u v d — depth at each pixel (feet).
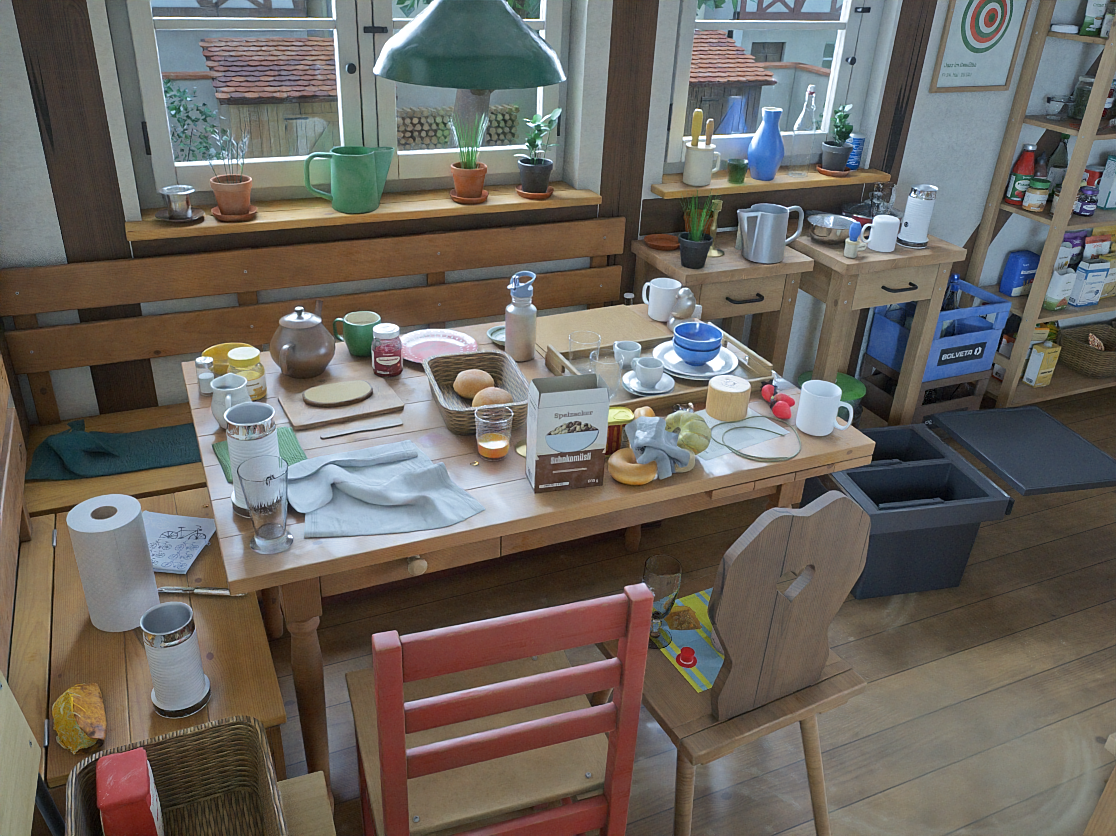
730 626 5.009
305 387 6.722
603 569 8.993
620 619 4.303
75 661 5.535
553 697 4.398
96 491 7.107
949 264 9.751
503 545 5.875
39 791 4.239
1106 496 10.611
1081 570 9.340
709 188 9.371
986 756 7.165
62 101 6.985
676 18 8.710
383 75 5.210
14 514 5.664
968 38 10.190
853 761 7.061
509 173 9.077
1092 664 8.133
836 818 6.601
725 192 9.467
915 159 10.697
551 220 9.123
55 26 6.756
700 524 9.740
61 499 6.993
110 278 7.553
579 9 8.457
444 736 5.184
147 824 4.149
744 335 10.840
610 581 8.835
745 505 10.098
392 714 4.072
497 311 9.169
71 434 7.312
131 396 8.206
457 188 8.447
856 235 9.103
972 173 11.165
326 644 7.907
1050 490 8.534
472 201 8.422
